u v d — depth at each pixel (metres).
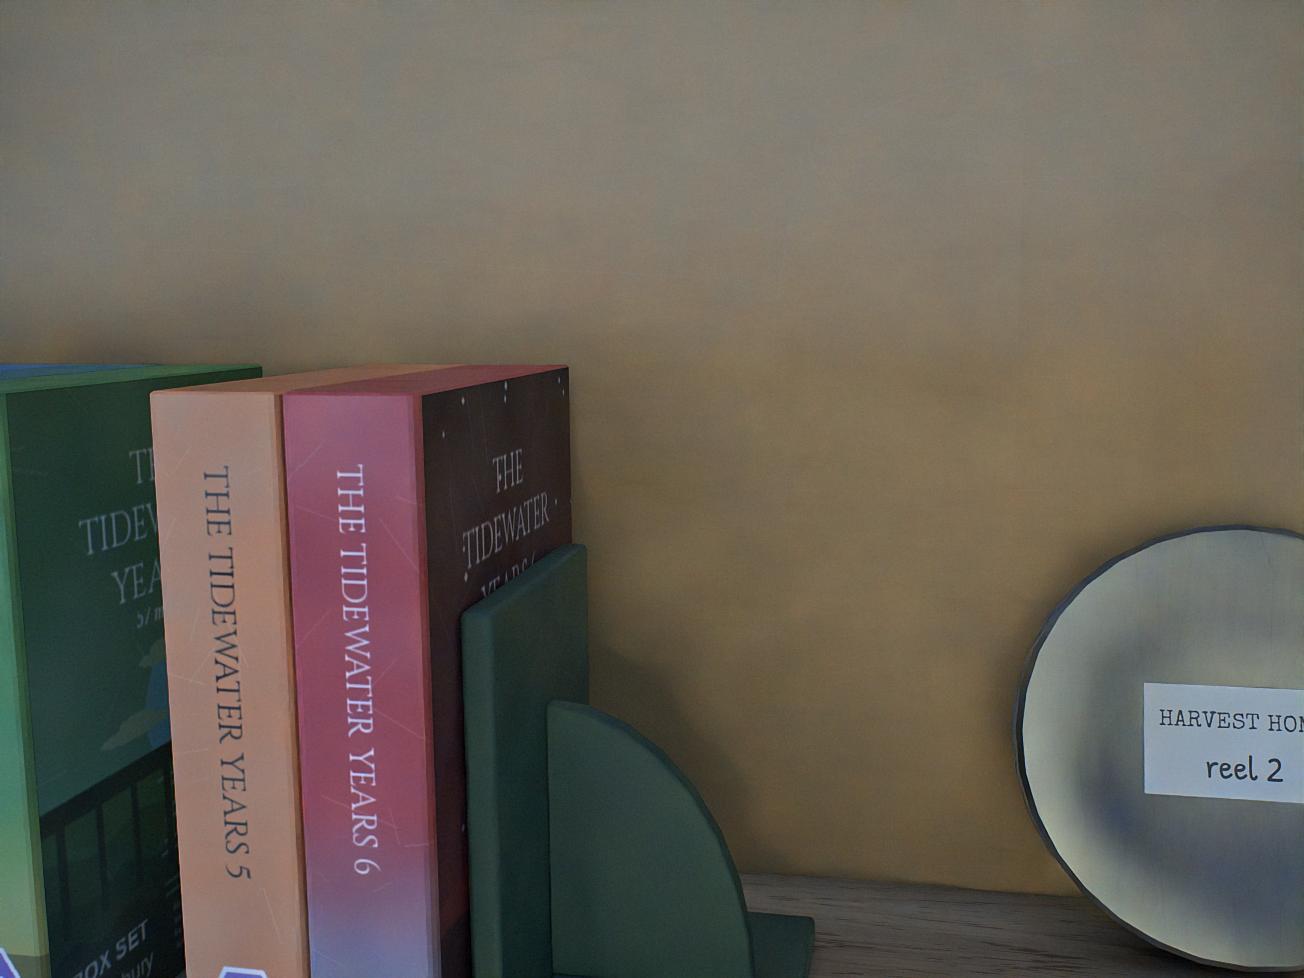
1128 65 0.432
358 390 0.324
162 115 0.503
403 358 0.497
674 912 0.388
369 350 0.499
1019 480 0.457
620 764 0.384
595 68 0.467
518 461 0.392
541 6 0.468
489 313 0.487
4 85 0.514
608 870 0.390
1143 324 0.442
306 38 0.487
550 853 0.393
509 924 0.357
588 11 0.465
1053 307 0.447
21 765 0.348
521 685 0.363
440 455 0.328
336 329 0.501
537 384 0.410
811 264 0.461
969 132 0.445
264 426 0.322
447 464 0.333
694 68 0.460
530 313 0.484
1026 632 0.464
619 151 0.469
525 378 0.397
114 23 0.501
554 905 0.395
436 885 0.331
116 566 0.384
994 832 0.477
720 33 0.457
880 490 0.468
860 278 0.459
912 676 0.475
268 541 0.327
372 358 0.499
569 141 0.472
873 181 0.453
